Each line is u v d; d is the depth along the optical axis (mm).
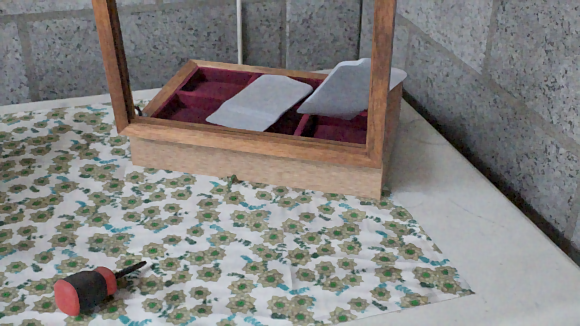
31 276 675
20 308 637
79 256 702
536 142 878
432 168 865
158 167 848
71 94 1246
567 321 653
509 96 921
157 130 788
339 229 750
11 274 677
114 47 734
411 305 650
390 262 704
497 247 730
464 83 1021
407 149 905
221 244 724
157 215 766
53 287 662
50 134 919
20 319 624
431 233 749
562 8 797
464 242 736
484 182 839
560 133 833
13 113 969
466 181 840
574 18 780
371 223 761
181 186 817
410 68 1178
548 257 717
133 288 663
